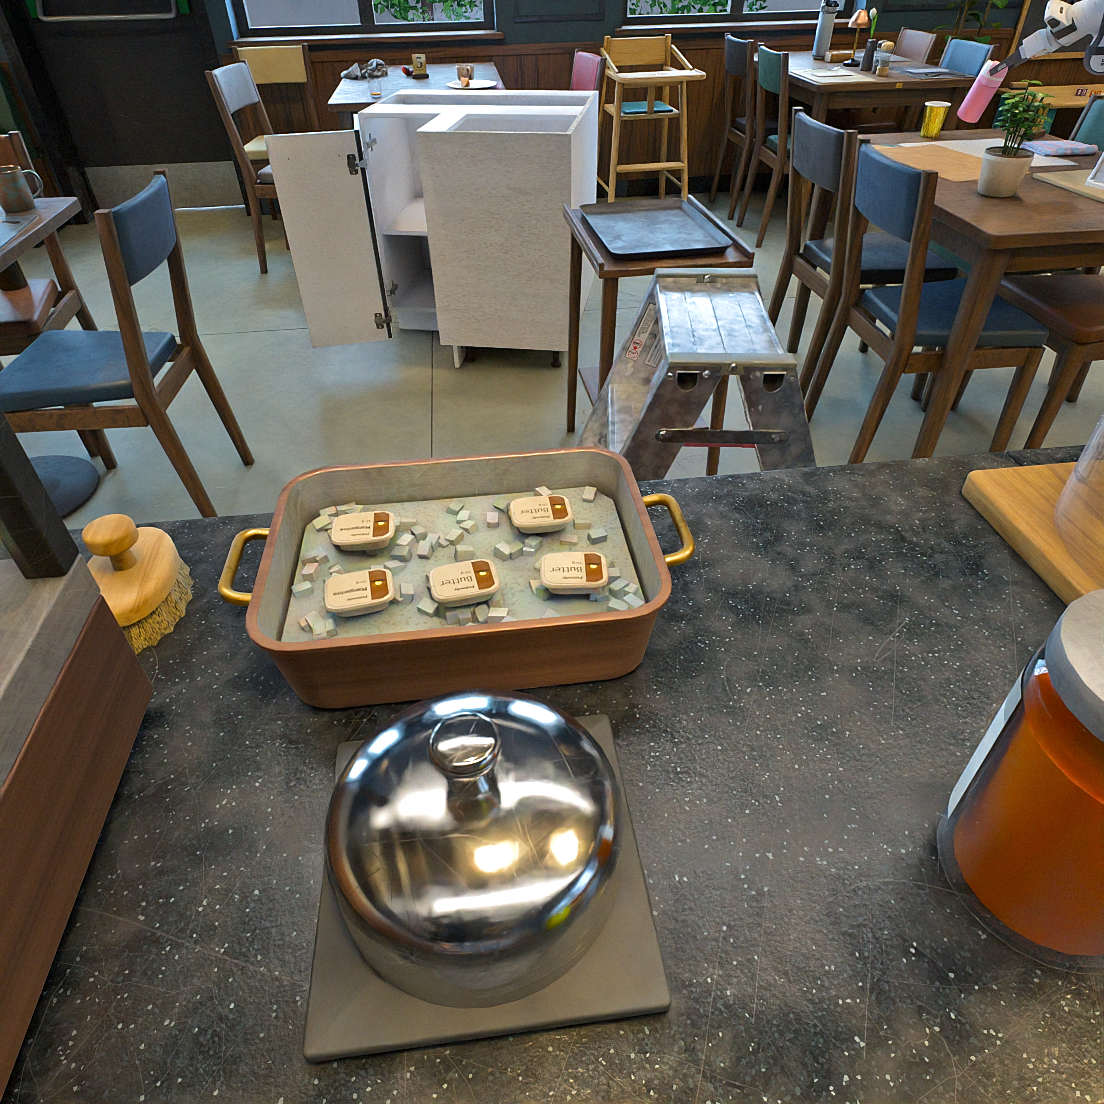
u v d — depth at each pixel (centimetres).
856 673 51.2
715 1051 34.1
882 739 47.0
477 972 32.0
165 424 187.8
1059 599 56.5
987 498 63.5
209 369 216.6
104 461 235.3
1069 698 30.1
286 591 51.8
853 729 47.6
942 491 67.4
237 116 418.7
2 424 36.1
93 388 182.6
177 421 260.2
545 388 274.7
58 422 184.5
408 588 51.4
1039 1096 32.6
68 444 249.4
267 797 44.5
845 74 348.3
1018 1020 34.8
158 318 331.3
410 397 271.0
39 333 219.2
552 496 57.1
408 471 59.0
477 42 410.7
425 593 52.2
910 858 41.0
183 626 55.7
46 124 410.1
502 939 31.6
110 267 162.4
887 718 48.2
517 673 48.7
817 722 48.1
